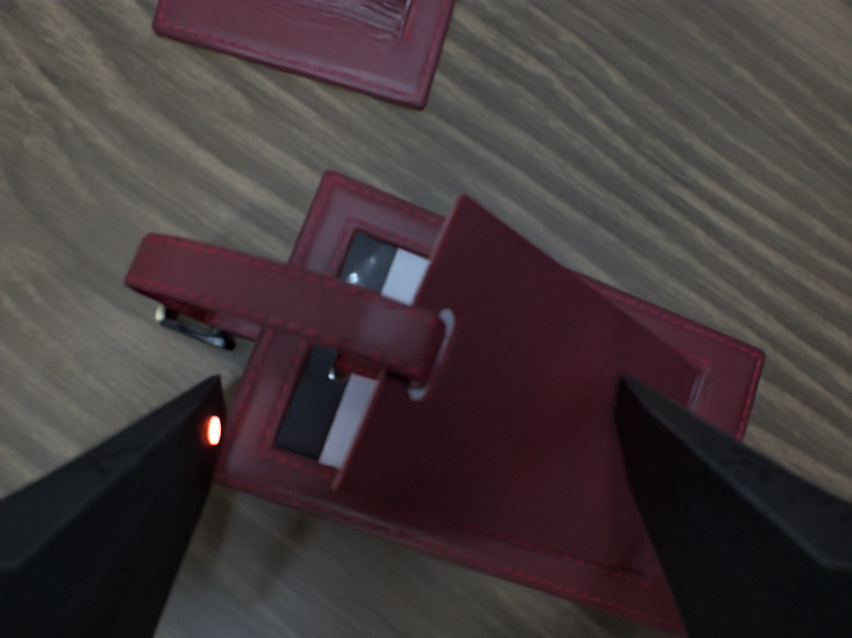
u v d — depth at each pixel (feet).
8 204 0.500
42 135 0.510
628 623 0.488
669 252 0.533
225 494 0.480
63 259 0.497
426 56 0.524
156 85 0.522
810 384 0.525
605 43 0.556
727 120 0.554
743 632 0.285
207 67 0.527
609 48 0.556
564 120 0.543
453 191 0.527
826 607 0.234
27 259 0.495
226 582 0.472
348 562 0.480
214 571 0.472
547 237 0.527
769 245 0.540
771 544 0.262
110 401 0.484
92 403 0.483
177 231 0.506
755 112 0.557
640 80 0.553
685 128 0.550
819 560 0.236
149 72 0.523
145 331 0.493
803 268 0.539
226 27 0.518
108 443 0.321
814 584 0.239
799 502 0.271
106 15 0.528
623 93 0.550
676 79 0.556
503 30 0.551
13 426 0.477
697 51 0.561
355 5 0.520
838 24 0.575
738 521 0.283
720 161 0.548
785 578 0.255
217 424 0.399
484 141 0.535
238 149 0.519
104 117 0.515
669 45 0.560
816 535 0.249
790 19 0.572
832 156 0.556
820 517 0.261
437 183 0.527
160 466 0.328
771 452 0.514
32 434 0.477
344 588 0.477
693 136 0.549
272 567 0.475
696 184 0.543
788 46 0.568
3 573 0.227
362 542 0.482
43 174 0.505
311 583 0.476
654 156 0.544
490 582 0.485
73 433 0.479
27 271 0.494
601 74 0.552
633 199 0.537
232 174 0.516
